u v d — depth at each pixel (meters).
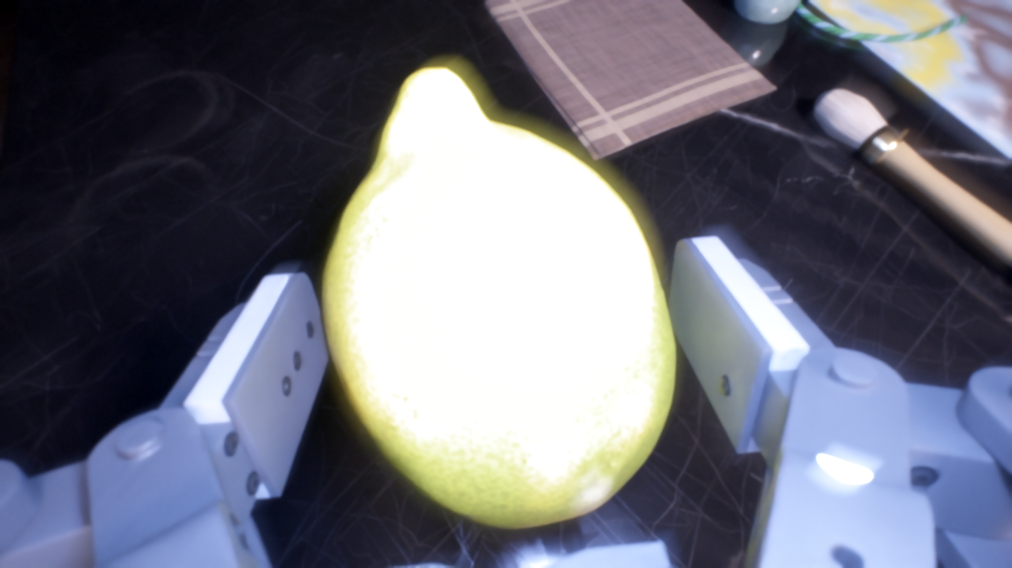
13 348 0.263
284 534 0.216
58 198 0.313
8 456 0.235
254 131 0.340
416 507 0.220
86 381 0.253
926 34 0.366
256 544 0.075
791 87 0.350
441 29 0.392
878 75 0.353
